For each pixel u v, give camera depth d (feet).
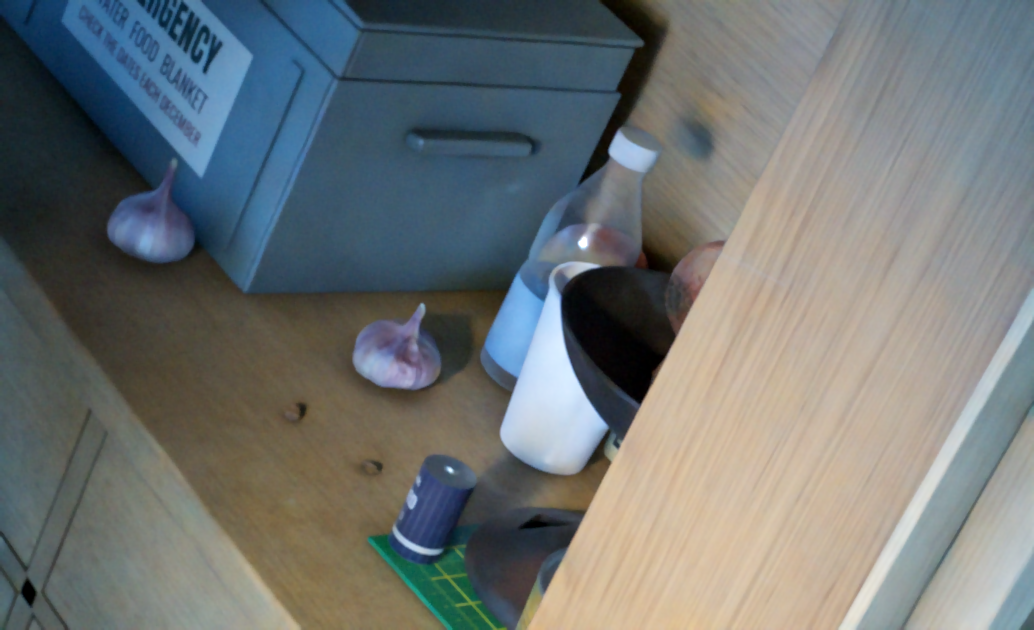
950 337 3.911
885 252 3.984
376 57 6.445
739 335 4.170
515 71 6.759
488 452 6.566
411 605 5.932
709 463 4.215
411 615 5.902
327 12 6.427
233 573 5.817
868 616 4.048
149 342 6.309
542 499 6.502
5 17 7.251
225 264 6.695
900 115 3.960
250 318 6.585
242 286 6.666
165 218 6.510
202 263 6.693
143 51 6.870
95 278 6.427
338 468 6.233
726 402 4.190
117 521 6.172
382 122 6.589
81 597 6.272
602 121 7.064
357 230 6.763
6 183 6.594
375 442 6.387
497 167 6.931
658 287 6.175
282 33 6.531
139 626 6.126
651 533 4.298
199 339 6.412
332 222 6.693
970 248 3.884
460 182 6.882
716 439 4.205
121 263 6.530
